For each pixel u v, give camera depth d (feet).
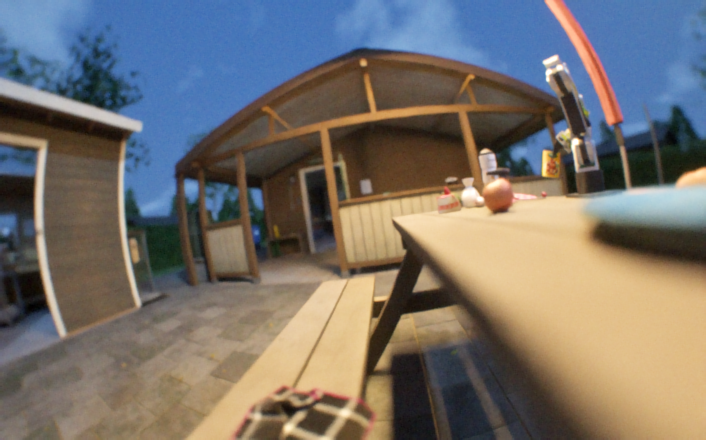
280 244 17.615
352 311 2.478
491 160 2.213
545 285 0.246
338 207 9.084
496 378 2.077
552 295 0.211
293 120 11.222
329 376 1.312
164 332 4.135
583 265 0.244
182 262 19.231
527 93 7.080
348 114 13.366
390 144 16.289
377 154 16.437
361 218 8.988
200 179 9.785
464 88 8.473
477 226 1.028
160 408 1.519
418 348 3.470
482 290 0.322
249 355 3.643
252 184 17.619
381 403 2.242
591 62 1.857
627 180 1.963
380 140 16.364
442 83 8.994
